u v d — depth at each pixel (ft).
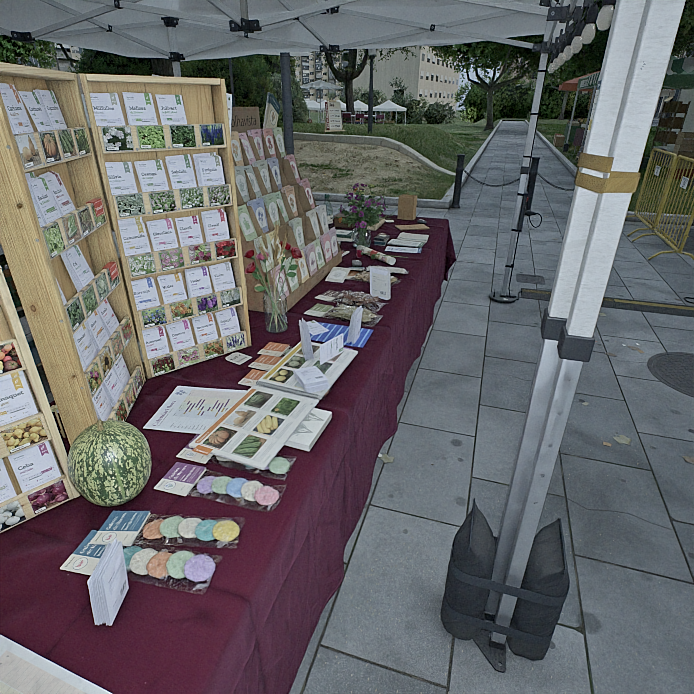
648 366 9.818
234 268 5.003
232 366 4.940
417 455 7.299
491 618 4.916
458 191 24.446
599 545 5.818
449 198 25.205
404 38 11.275
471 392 8.908
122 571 2.560
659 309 12.477
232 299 4.977
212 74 33.535
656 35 2.281
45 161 2.943
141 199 4.046
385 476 6.884
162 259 4.350
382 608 5.077
